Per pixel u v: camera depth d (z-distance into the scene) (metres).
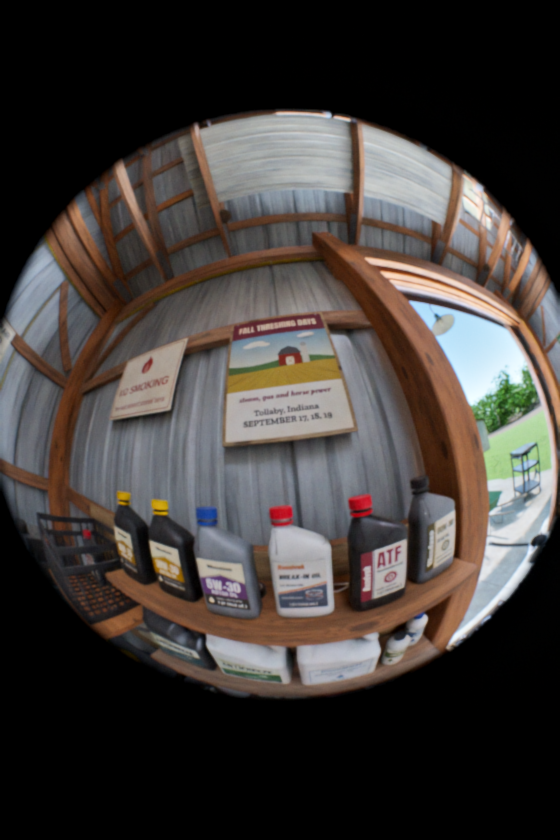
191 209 0.749
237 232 1.055
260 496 0.436
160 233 0.813
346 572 0.281
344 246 0.729
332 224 1.016
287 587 0.177
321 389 0.497
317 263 0.951
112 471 0.493
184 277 1.070
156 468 0.488
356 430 0.439
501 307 0.580
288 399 0.495
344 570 0.284
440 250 0.836
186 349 0.649
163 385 0.579
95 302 0.767
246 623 0.127
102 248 0.554
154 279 1.223
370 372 0.562
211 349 0.675
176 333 0.769
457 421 0.281
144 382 0.604
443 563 0.138
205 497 0.443
